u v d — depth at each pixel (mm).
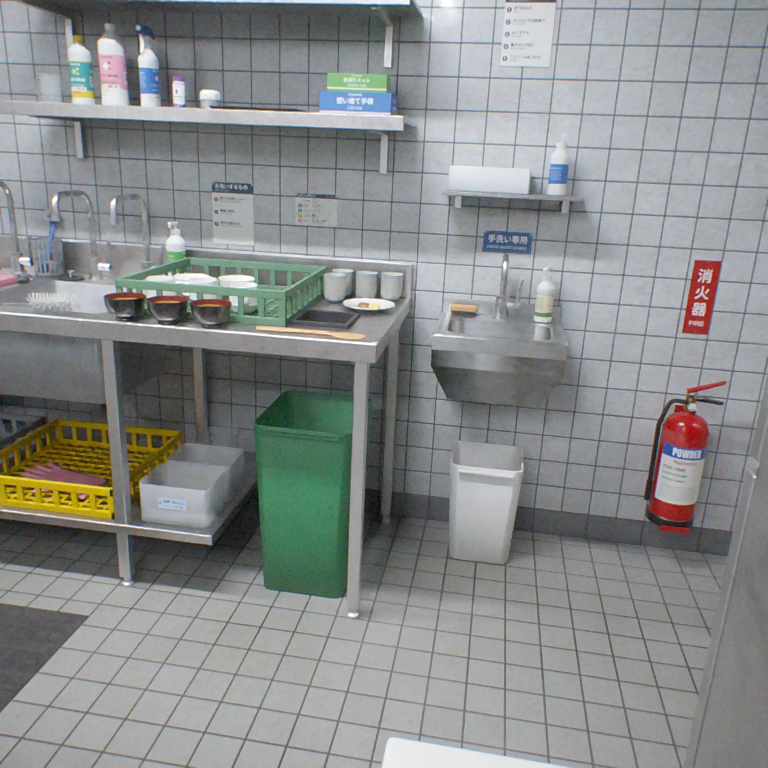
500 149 2274
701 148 2176
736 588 1261
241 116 2083
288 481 2084
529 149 2259
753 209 2202
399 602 2192
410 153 2324
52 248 2512
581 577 2370
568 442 2522
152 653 1926
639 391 2426
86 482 2306
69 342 2071
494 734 1705
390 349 2451
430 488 2666
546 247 2338
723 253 2253
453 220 2363
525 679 1890
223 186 2458
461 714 1761
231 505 2284
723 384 2264
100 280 2524
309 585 2193
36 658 1885
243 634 2016
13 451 2426
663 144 2191
